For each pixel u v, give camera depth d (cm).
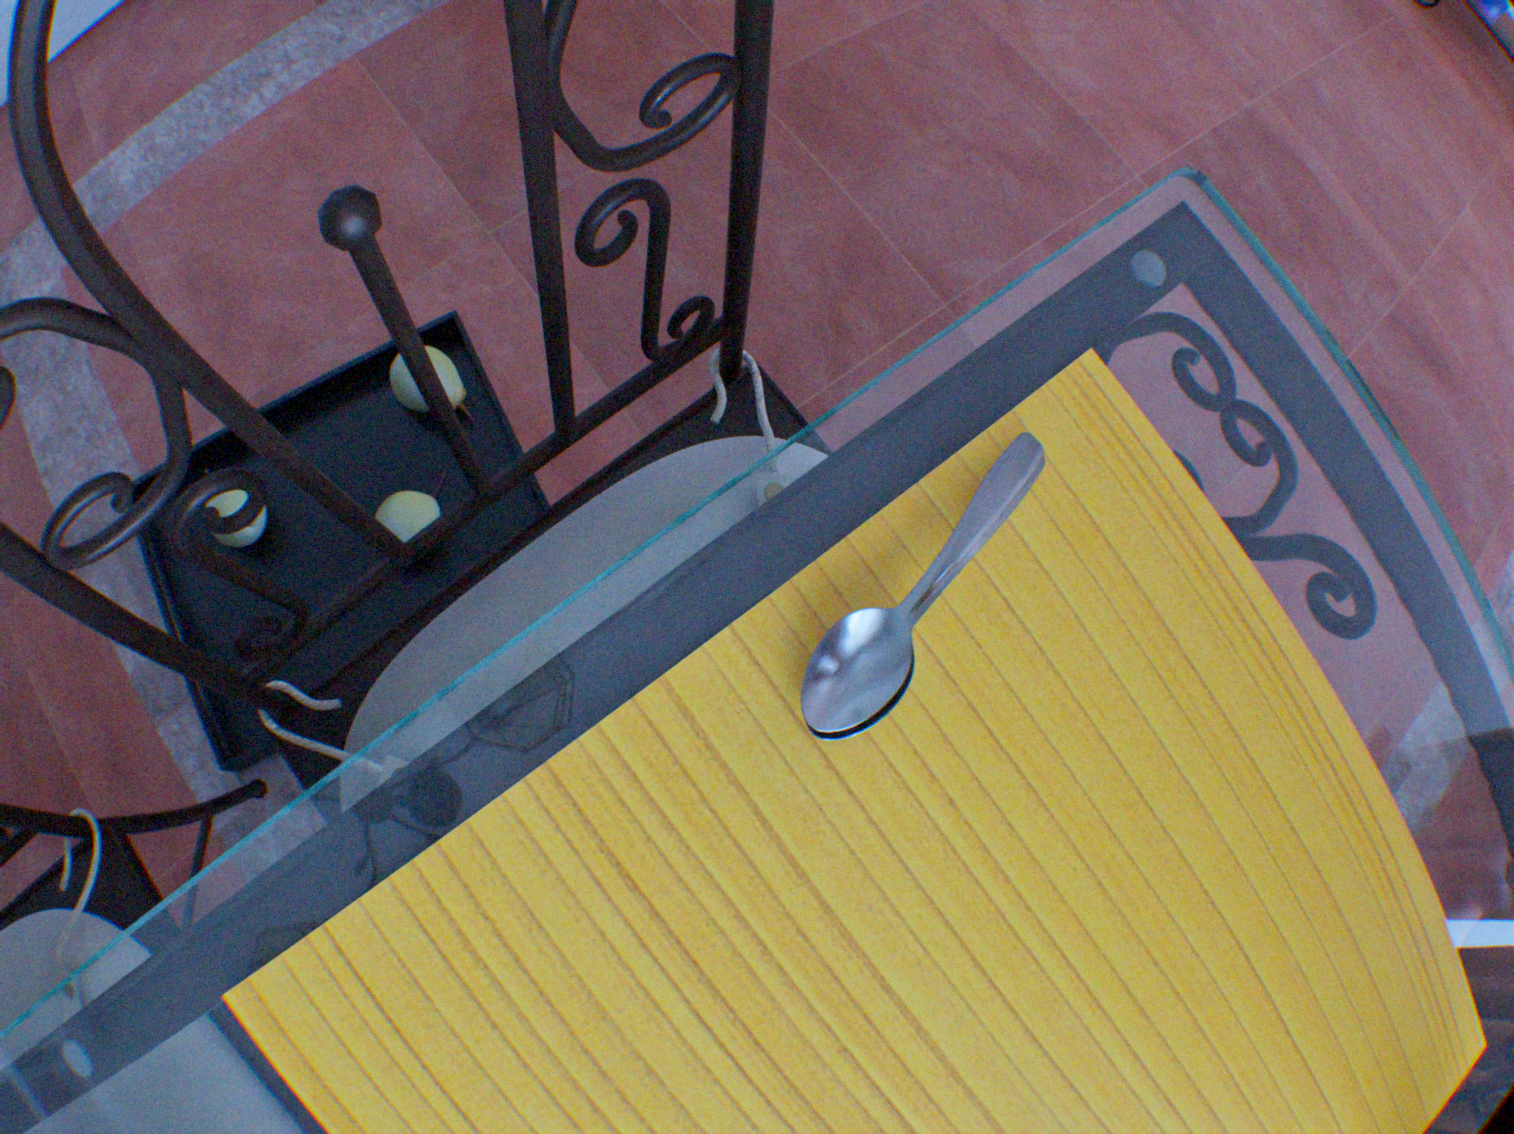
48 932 51.1
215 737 98.5
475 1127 30.4
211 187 117.1
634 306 118.8
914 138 128.6
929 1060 32.6
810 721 33.7
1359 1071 33.5
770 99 127.7
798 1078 32.1
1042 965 33.7
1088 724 35.9
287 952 31.1
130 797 99.5
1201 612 37.4
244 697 55.2
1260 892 35.1
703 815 33.8
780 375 118.7
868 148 127.4
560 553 60.3
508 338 116.3
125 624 39.8
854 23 132.5
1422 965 35.0
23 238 112.8
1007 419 38.2
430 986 31.5
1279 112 140.0
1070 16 138.3
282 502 108.5
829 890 33.7
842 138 127.4
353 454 110.6
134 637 40.9
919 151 128.2
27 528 104.5
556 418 57.7
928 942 33.6
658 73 127.0
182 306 113.1
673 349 60.7
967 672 35.9
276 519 108.0
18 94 16.3
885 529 36.7
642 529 60.3
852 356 120.3
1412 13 160.5
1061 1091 32.7
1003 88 132.6
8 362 108.7
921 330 122.0
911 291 123.1
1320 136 140.4
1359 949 34.9
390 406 112.3
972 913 34.0
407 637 64.7
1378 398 129.1
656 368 61.8
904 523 36.8
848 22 132.4
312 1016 30.7
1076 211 129.0
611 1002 32.1
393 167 120.0
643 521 60.5
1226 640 37.2
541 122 34.1
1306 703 37.0
